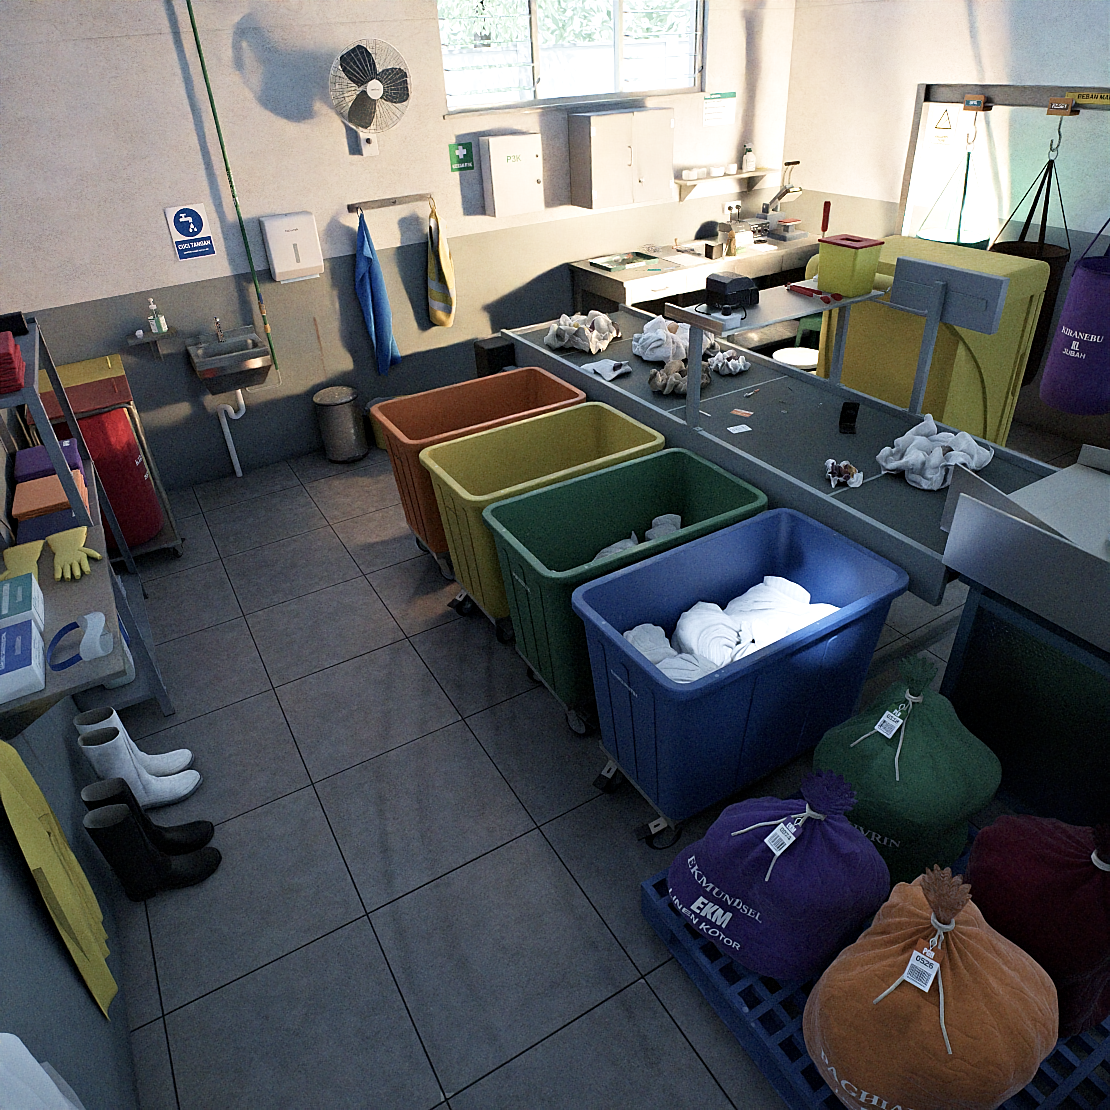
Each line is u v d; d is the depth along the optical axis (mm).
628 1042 2000
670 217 5747
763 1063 1921
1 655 1847
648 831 2418
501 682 3193
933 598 2346
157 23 3737
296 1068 1983
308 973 2198
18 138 3667
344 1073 1968
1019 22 4244
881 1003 1520
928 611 3430
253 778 2825
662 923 2176
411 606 3669
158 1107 1913
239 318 4562
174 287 4313
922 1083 1468
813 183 5838
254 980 2187
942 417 3491
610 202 5134
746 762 2356
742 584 2705
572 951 2217
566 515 2962
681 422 3203
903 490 2699
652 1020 2043
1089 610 1830
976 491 2130
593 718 2842
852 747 2097
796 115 5767
